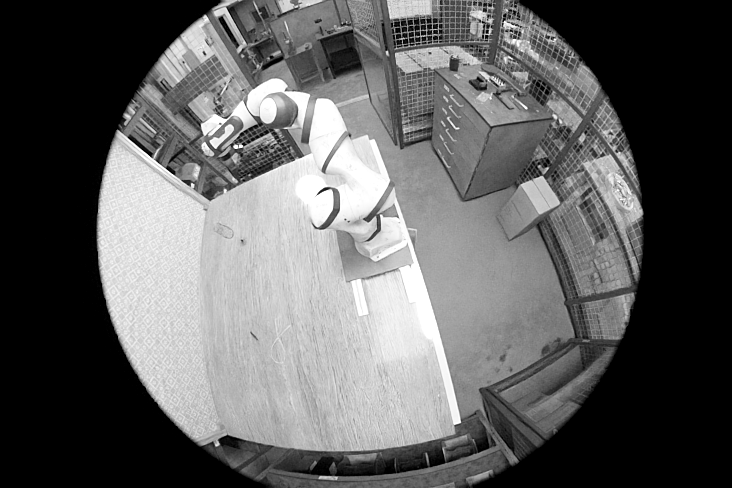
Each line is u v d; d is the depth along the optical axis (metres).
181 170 1.339
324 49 2.543
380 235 0.771
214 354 0.858
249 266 1.015
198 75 0.865
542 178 1.213
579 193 1.613
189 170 1.383
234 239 1.103
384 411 0.660
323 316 0.856
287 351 0.819
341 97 2.814
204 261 1.096
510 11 3.388
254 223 1.113
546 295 1.383
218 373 0.812
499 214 1.657
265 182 1.217
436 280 1.643
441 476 0.601
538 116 0.952
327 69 3.361
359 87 2.849
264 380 0.777
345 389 0.722
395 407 0.661
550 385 0.980
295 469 0.877
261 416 0.701
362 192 0.529
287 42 2.339
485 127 1.033
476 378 1.281
